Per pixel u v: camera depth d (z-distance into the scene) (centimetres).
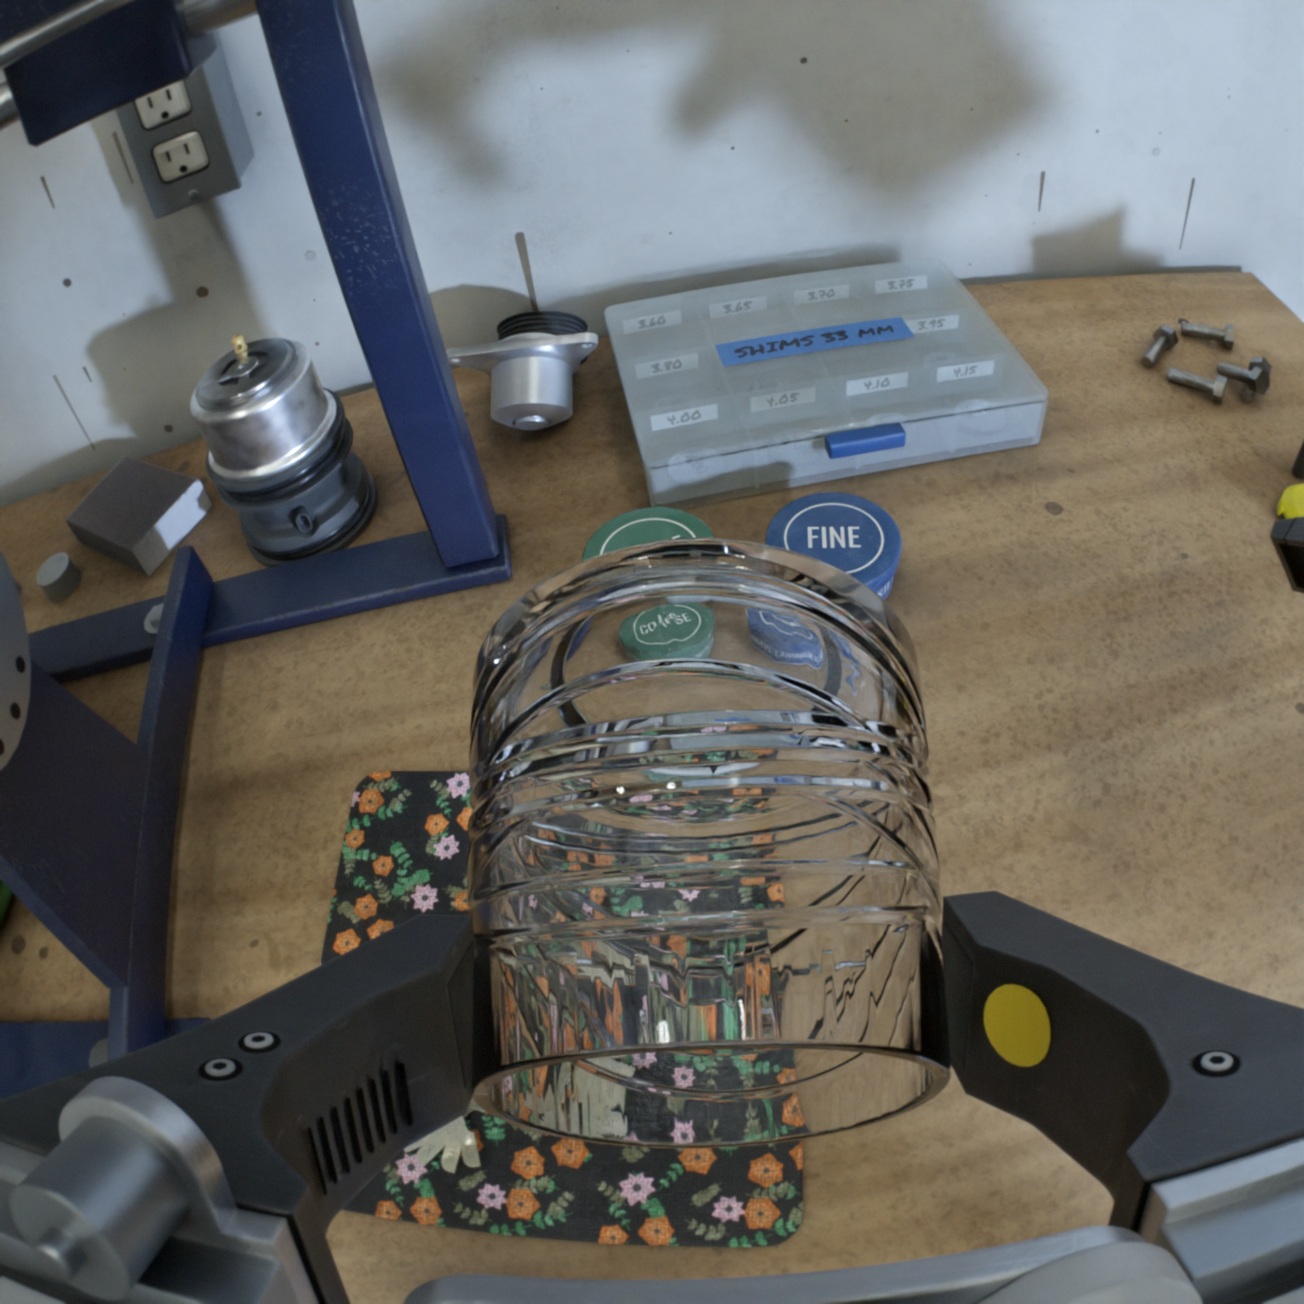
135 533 53.0
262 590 50.4
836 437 50.0
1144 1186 6.4
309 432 48.3
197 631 47.9
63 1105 7.2
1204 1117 7.0
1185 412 55.8
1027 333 61.9
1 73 37.5
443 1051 12.0
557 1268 29.1
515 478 55.9
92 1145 5.4
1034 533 49.9
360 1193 30.9
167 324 56.5
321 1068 9.8
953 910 13.4
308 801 42.9
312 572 50.9
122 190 47.6
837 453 50.1
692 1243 29.4
